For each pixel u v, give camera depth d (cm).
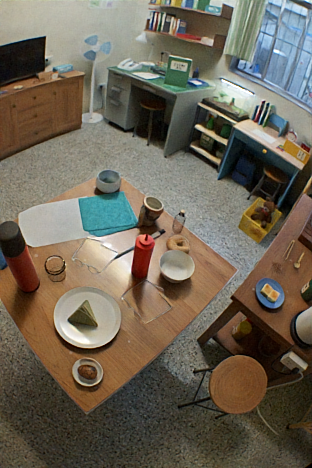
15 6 147.5
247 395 85.0
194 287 85.7
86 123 296.1
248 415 111.7
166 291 83.2
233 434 103.1
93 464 83.5
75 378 58.0
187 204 223.0
